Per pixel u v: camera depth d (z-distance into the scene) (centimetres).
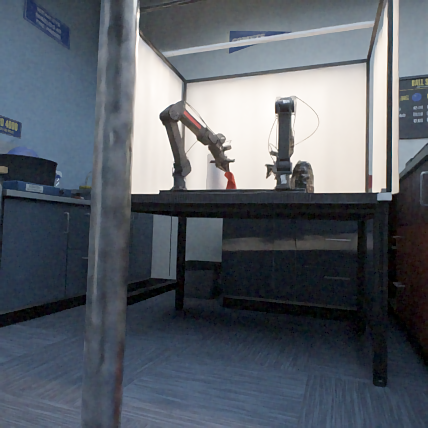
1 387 125.8
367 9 296.5
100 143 22.4
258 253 256.2
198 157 263.8
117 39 22.7
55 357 156.3
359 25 191.6
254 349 175.9
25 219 205.5
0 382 129.7
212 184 204.1
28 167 220.7
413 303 169.5
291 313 252.2
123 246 22.6
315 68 238.3
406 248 188.8
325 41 306.7
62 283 233.7
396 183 140.1
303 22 314.3
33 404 114.6
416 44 282.2
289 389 132.1
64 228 234.9
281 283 249.2
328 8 307.5
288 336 200.0
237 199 155.8
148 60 219.5
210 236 332.3
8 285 195.2
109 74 22.5
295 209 151.1
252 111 253.9
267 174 192.9
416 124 278.1
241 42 212.6
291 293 246.5
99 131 22.5
